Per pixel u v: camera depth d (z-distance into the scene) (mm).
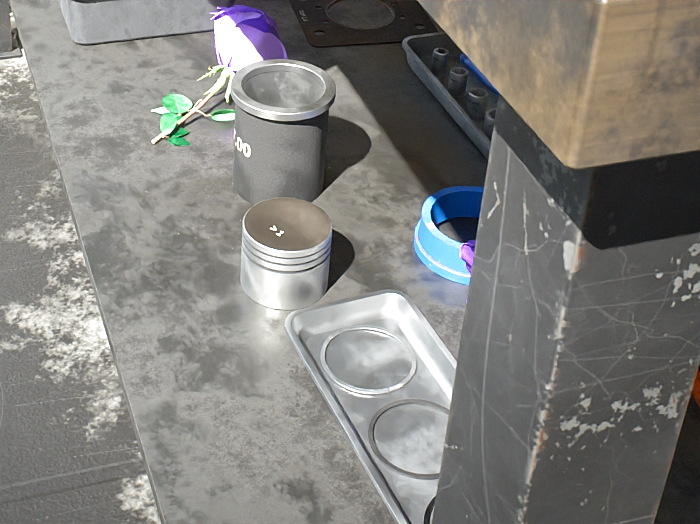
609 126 211
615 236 255
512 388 290
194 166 1229
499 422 299
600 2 200
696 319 276
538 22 218
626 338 272
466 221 1167
